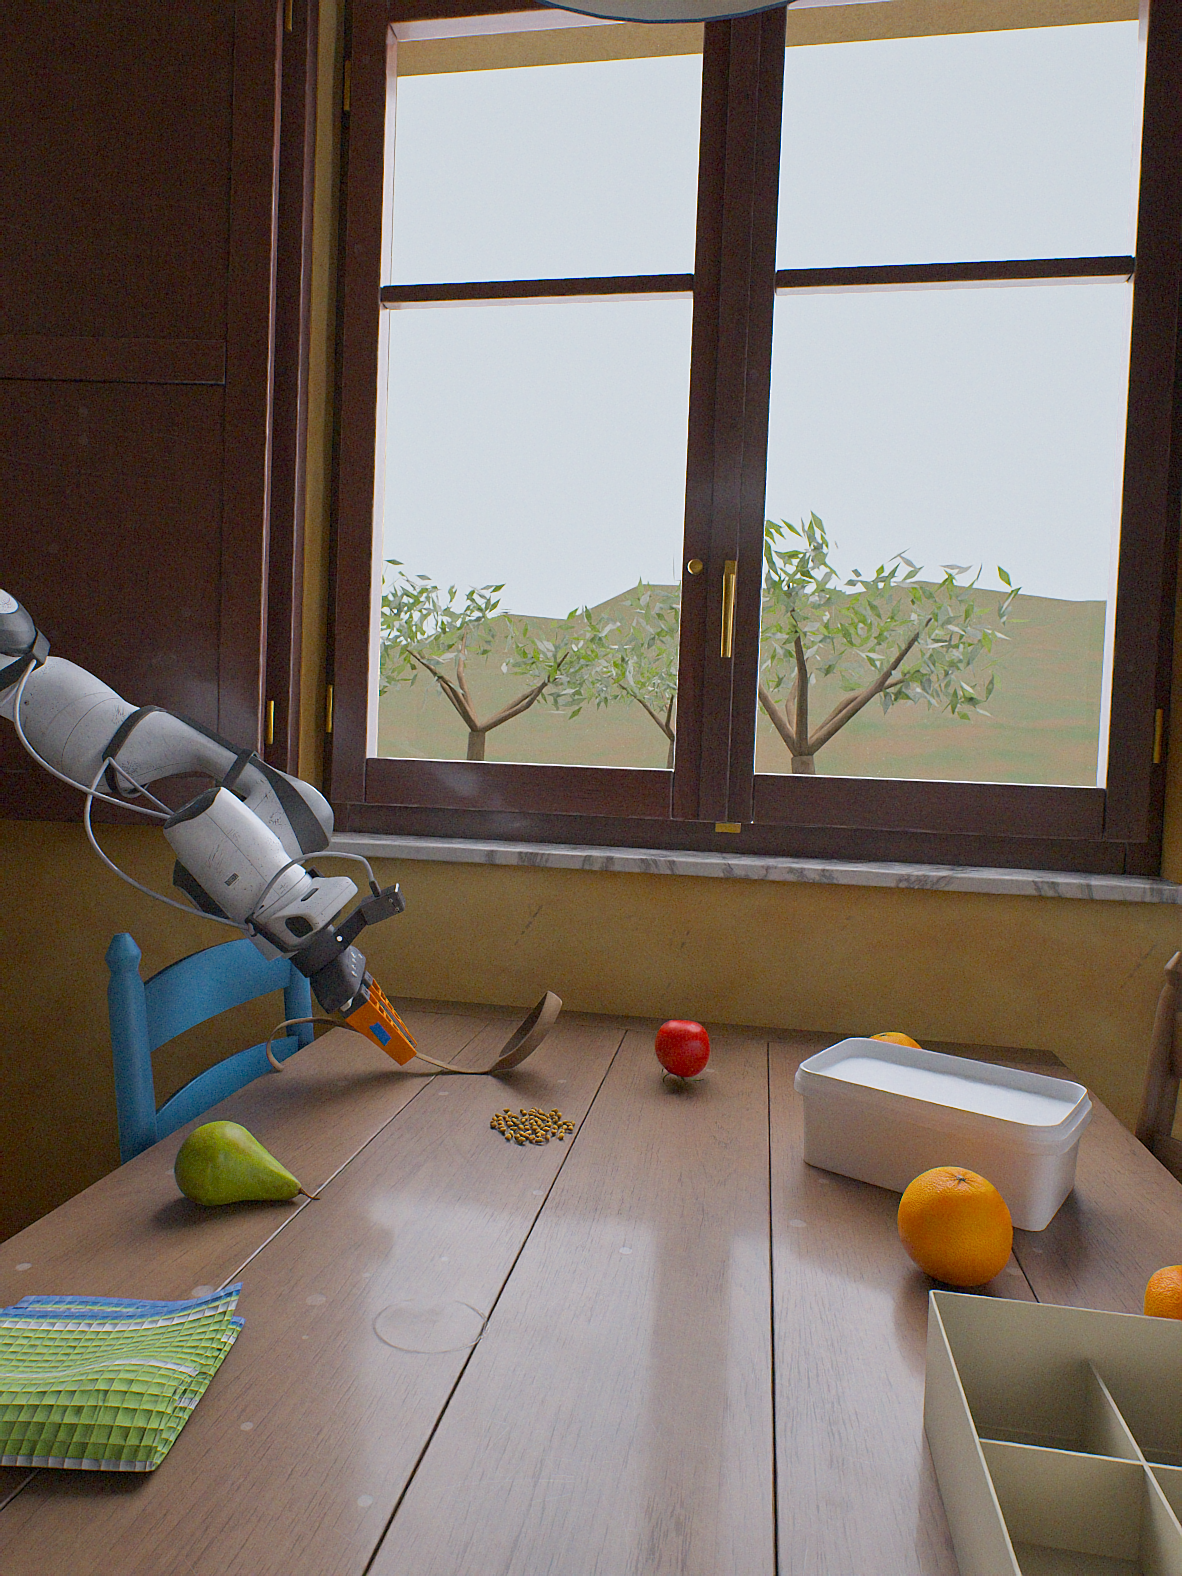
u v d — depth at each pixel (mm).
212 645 1404
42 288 1394
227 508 1390
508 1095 1033
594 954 1416
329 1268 686
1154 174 1296
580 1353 601
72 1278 662
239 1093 1010
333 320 1530
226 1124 784
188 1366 542
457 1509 476
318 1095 1012
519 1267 697
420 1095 1023
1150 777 1318
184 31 1377
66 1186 1567
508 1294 662
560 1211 782
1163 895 1248
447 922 1451
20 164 1389
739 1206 802
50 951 1560
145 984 970
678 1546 459
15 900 1568
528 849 1398
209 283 1387
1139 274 1302
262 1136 905
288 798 1122
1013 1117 830
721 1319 642
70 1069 1560
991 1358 545
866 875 1307
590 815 1447
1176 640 1343
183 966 1039
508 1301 654
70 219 1390
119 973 924
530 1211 780
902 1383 584
